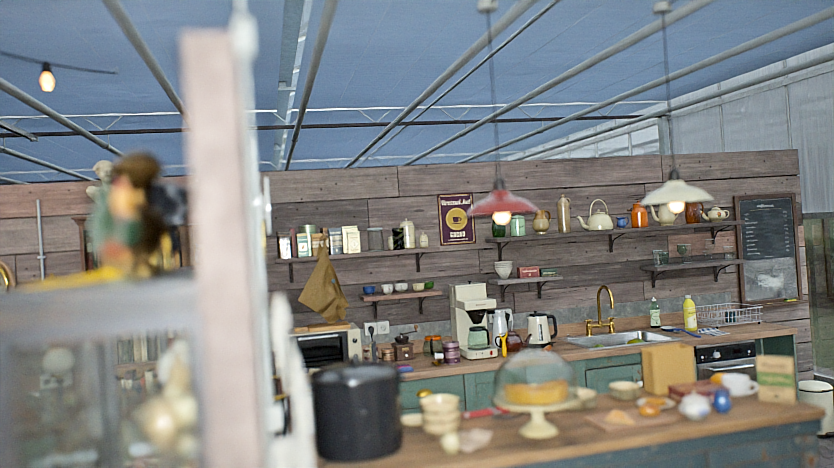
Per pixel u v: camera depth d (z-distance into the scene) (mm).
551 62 4907
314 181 4395
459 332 4330
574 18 3892
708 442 2513
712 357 4387
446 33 4030
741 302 5094
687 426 2511
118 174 1504
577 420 2680
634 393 2915
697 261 4998
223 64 1167
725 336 4364
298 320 4355
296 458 1555
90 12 3275
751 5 3861
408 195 4538
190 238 4198
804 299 5250
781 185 5222
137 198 1522
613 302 4559
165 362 1723
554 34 4204
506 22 2978
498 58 4685
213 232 1157
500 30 3082
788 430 2594
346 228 4332
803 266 5252
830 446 4702
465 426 2701
